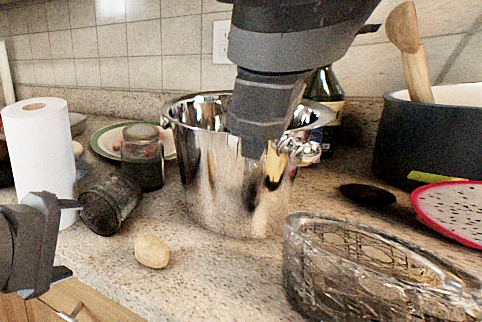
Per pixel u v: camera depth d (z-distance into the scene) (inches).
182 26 33.47
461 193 19.20
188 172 19.71
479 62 24.89
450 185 19.34
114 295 17.83
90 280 18.89
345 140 28.05
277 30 11.56
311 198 22.14
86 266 18.94
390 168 23.05
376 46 25.96
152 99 37.99
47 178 20.95
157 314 16.03
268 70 12.40
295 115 19.07
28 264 13.35
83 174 28.34
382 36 25.72
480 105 23.55
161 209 22.89
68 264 19.89
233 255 18.21
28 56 50.63
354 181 22.88
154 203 23.66
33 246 13.50
